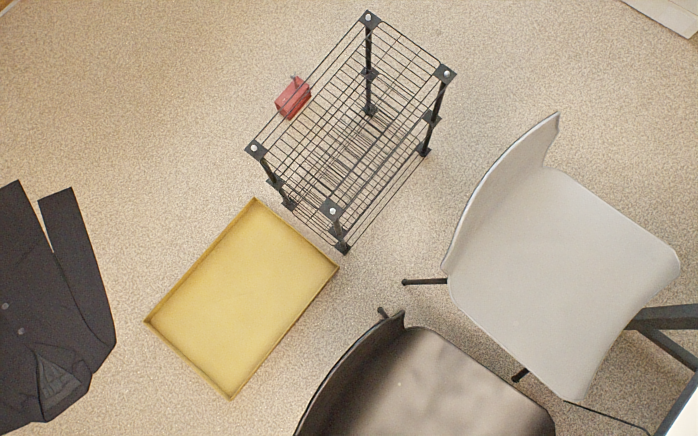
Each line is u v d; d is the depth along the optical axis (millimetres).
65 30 2063
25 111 1990
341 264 1818
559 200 1374
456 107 1938
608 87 1934
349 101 1959
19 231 1879
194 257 1842
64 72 2023
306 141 1928
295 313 1781
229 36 2037
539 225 1372
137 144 1947
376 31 2021
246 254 1834
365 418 1275
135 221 1879
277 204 1876
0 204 1903
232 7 2065
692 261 1782
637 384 1700
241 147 1931
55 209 1890
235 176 1906
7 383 1761
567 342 1294
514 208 1371
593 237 1352
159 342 1779
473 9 2027
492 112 1929
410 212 1852
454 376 1282
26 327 1797
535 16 2011
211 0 2075
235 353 1758
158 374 1755
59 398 1744
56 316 1804
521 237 1369
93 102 1991
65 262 1845
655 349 1722
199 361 1756
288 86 1883
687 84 1925
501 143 1900
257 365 1702
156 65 2018
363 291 1794
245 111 1964
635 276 1324
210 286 1812
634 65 1950
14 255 1856
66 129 1969
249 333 1771
